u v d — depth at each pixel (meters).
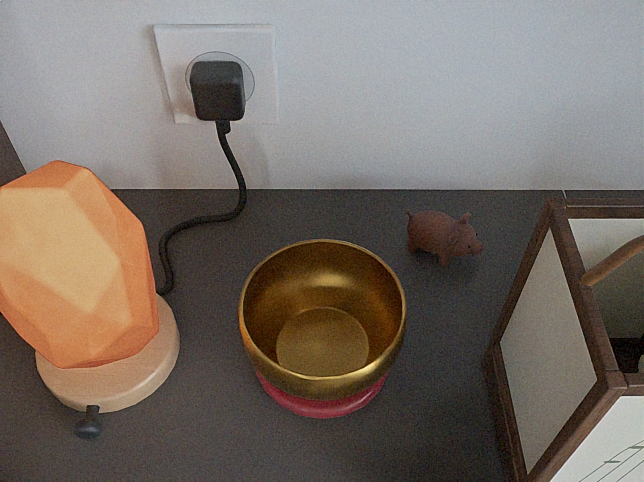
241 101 0.443
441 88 0.471
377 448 0.402
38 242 0.314
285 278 0.439
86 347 0.357
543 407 0.327
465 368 0.439
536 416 0.338
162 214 0.532
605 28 0.432
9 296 0.328
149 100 0.479
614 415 0.273
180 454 0.399
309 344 0.433
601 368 0.254
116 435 0.407
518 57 0.450
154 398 0.424
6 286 0.325
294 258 0.432
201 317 0.466
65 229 0.317
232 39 0.429
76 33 0.435
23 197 0.311
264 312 0.430
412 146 0.516
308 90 0.472
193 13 0.423
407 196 0.547
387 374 0.427
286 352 0.429
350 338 0.436
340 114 0.490
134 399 0.414
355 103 0.482
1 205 0.311
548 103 0.482
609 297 0.374
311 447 0.402
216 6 0.419
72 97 0.477
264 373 0.376
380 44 0.442
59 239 0.316
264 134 0.506
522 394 0.361
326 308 0.452
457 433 0.409
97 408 0.404
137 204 0.539
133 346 0.399
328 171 0.538
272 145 0.515
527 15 0.425
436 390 0.428
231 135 0.506
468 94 0.475
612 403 0.255
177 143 0.513
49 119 0.493
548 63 0.454
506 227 0.524
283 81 0.466
